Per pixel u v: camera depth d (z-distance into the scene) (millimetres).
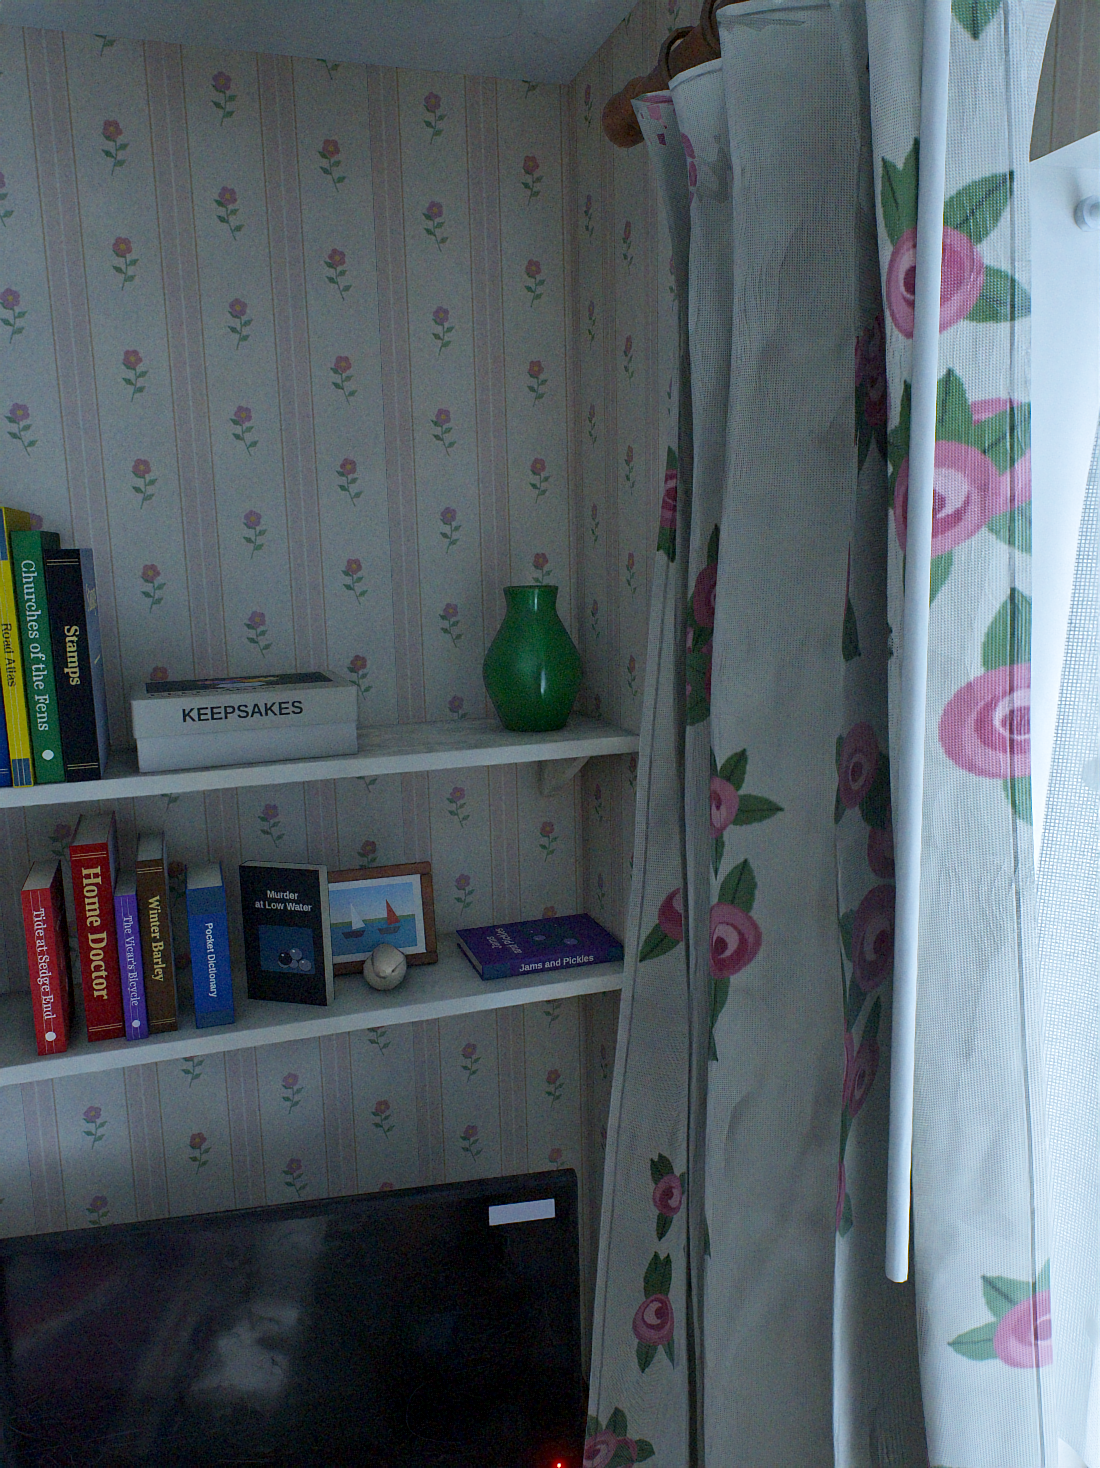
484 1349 1464
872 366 602
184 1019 1380
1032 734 818
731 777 742
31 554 1196
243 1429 1423
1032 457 780
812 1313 808
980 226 546
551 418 1589
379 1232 1411
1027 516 575
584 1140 1788
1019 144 544
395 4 1287
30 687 1216
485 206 1516
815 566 719
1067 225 760
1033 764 822
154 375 1422
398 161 1473
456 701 1610
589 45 1405
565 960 1507
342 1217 1399
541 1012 1729
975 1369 647
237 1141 1611
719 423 749
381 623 1559
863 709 643
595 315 1491
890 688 588
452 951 1584
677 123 784
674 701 818
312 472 1499
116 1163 1562
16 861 1460
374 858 1609
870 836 666
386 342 1503
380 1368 1442
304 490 1500
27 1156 1523
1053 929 816
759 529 708
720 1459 830
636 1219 1041
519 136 1516
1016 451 569
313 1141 1646
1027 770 597
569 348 1582
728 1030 776
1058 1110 833
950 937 605
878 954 686
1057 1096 832
